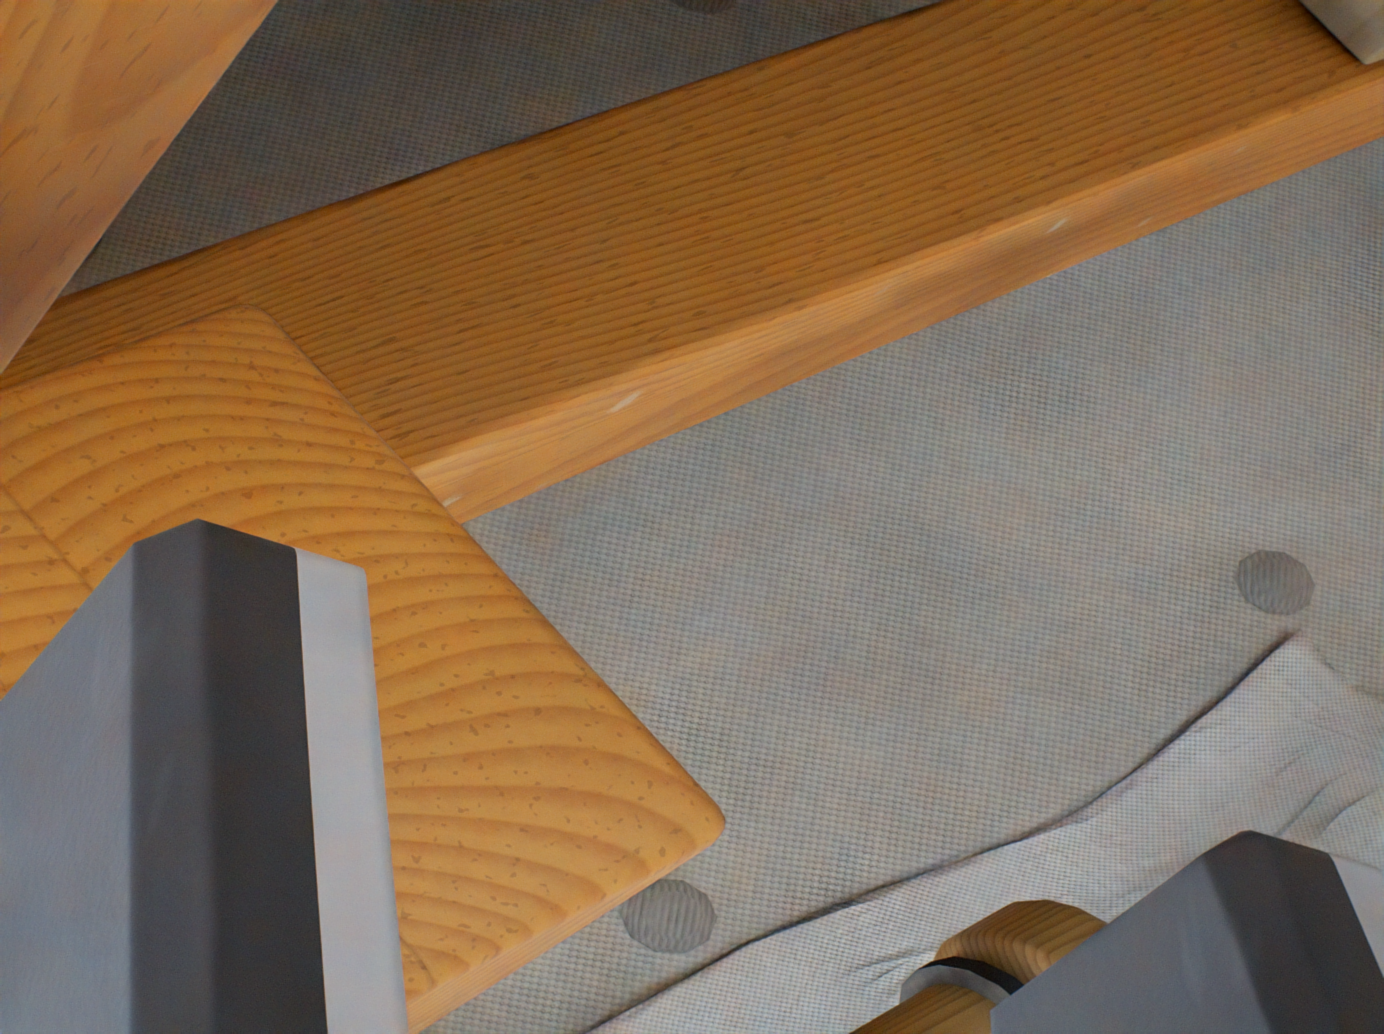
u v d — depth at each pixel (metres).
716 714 0.741
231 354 0.305
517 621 0.302
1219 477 0.811
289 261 0.545
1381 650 0.802
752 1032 0.708
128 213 0.754
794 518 0.770
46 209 0.310
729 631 0.751
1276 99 0.670
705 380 0.598
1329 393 0.833
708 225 0.587
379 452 0.306
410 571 0.300
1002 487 0.791
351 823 0.125
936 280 0.628
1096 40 0.657
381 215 0.559
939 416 0.794
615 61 0.814
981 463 0.792
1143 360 0.820
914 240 0.606
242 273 0.540
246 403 0.302
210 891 0.118
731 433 0.775
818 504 0.773
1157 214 0.697
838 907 0.726
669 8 0.826
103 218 0.322
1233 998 0.150
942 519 0.782
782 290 0.586
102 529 0.289
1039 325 0.815
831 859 0.733
